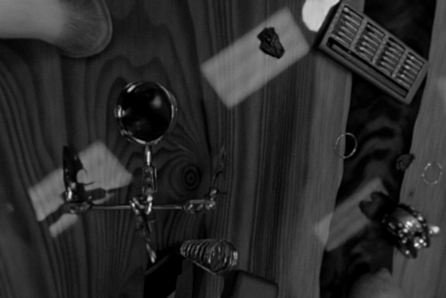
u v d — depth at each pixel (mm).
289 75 286
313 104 299
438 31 312
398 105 322
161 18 250
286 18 273
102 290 294
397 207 333
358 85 305
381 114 320
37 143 251
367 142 324
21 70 236
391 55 291
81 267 284
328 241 343
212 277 319
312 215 329
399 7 296
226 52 268
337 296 366
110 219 280
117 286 297
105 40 225
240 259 322
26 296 279
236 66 273
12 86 237
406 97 305
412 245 318
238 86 278
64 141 255
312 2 275
